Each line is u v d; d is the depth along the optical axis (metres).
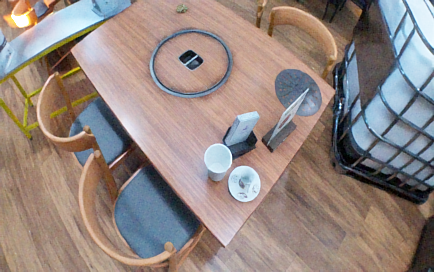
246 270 1.387
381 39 1.093
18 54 1.231
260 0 1.389
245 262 1.409
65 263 1.330
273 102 1.014
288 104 1.009
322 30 1.228
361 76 1.356
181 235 1.044
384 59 1.040
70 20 1.345
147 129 0.943
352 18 2.610
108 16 1.335
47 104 1.017
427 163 1.118
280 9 1.271
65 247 1.379
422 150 1.089
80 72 2.050
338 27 2.470
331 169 1.687
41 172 1.606
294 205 1.570
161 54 1.122
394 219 1.491
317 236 1.472
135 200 1.103
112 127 1.268
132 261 0.689
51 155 1.674
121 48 1.143
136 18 1.251
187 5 1.302
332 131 1.818
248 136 0.907
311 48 2.250
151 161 0.886
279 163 0.894
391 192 1.575
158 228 1.051
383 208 1.538
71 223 1.459
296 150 0.919
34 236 1.380
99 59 1.112
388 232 1.448
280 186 1.629
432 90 0.792
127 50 1.135
